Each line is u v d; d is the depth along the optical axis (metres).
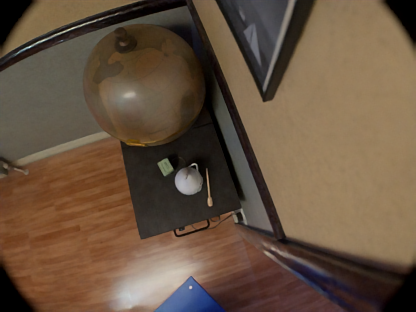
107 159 1.576
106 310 1.278
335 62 0.189
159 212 0.808
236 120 0.588
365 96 0.167
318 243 0.332
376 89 0.153
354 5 0.142
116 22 0.761
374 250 0.201
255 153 0.541
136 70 0.489
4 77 0.775
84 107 1.203
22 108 1.007
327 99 0.218
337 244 0.275
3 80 0.786
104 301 1.295
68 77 0.945
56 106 1.103
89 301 1.292
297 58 0.247
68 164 1.567
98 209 1.471
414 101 0.123
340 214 0.252
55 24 0.676
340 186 0.238
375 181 0.182
